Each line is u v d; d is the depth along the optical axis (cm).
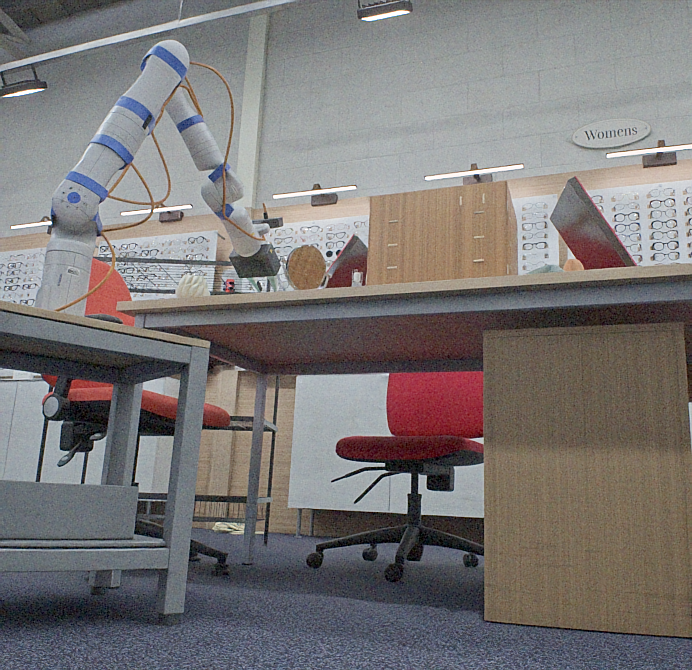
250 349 216.1
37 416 444.5
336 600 158.8
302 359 228.9
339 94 462.6
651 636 127.9
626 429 138.1
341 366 230.4
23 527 114.4
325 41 477.3
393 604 156.5
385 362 225.3
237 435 425.2
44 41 581.4
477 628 131.6
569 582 134.9
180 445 128.8
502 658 107.0
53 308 133.3
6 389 459.2
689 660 107.8
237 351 220.1
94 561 115.1
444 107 432.7
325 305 159.1
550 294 141.7
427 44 448.2
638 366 140.2
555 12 422.0
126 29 549.2
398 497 350.8
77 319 119.3
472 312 147.6
